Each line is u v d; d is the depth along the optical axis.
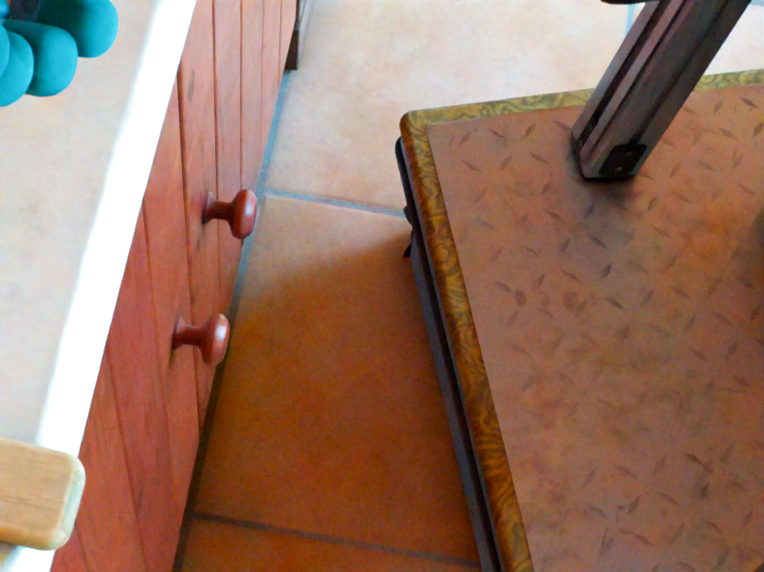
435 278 1.411
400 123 1.453
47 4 0.423
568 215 1.415
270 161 1.621
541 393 1.339
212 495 1.464
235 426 1.495
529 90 1.678
